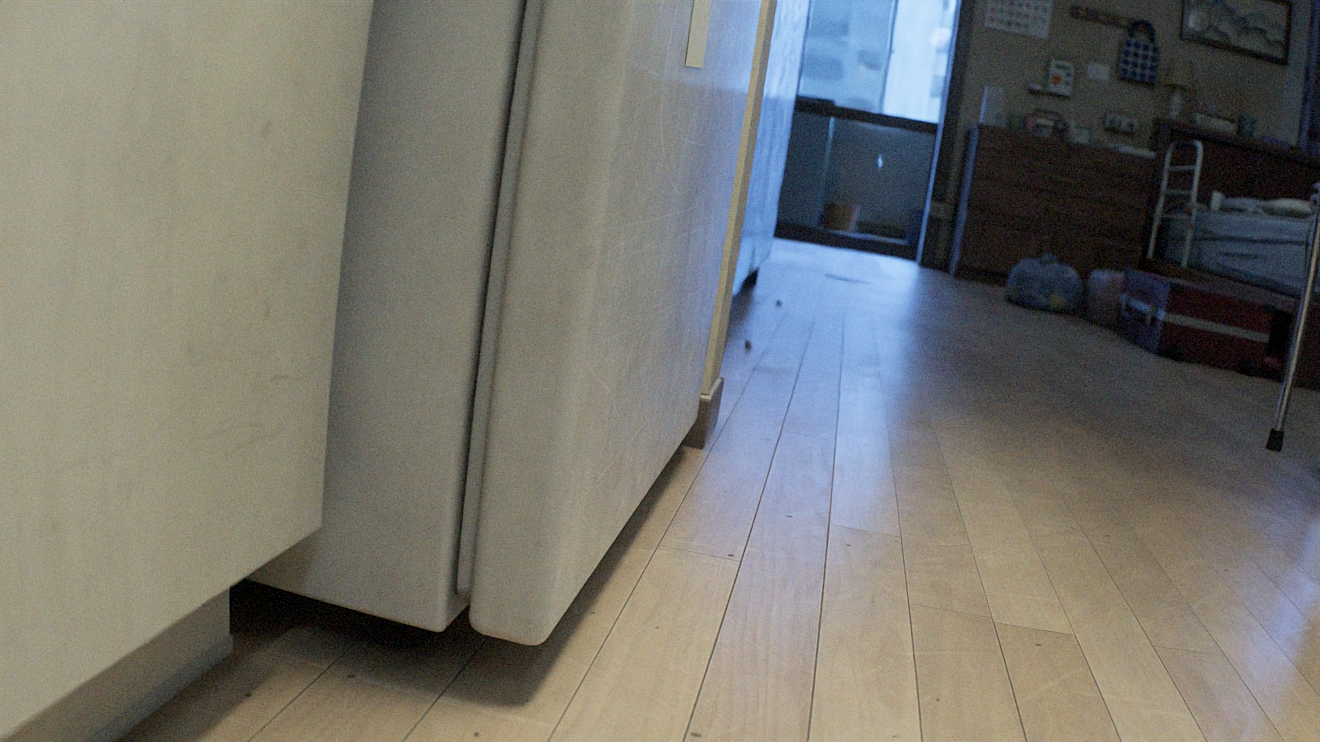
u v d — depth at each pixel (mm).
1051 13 4897
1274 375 3124
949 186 5153
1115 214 4582
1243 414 2183
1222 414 2132
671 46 659
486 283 589
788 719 650
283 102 459
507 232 579
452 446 595
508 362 580
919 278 4433
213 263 429
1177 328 3018
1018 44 4959
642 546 917
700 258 981
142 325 385
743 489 1124
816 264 4269
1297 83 4693
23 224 305
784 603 836
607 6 535
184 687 561
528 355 577
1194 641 846
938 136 5210
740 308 2564
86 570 368
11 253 302
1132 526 1183
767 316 2496
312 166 500
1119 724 682
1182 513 1270
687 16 694
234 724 537
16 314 309
